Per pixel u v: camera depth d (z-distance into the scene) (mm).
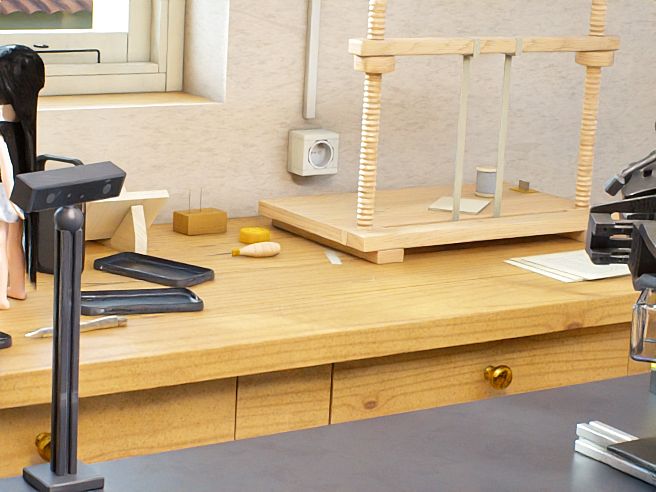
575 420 1985
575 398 2068
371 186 2461
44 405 1934
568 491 1757
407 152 2885
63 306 1653
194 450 1820
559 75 3033
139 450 2016
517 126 3005
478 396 2291
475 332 2216
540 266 2477
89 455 1980
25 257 2173
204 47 2707
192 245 2509
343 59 2774
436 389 2248
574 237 2678
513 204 2717
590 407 2036
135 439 2010
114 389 1938
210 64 2696
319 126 2776
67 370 1676
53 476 1690
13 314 2093
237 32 2655
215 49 2680
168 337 2029
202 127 2657
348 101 2797
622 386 2126
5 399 1865
